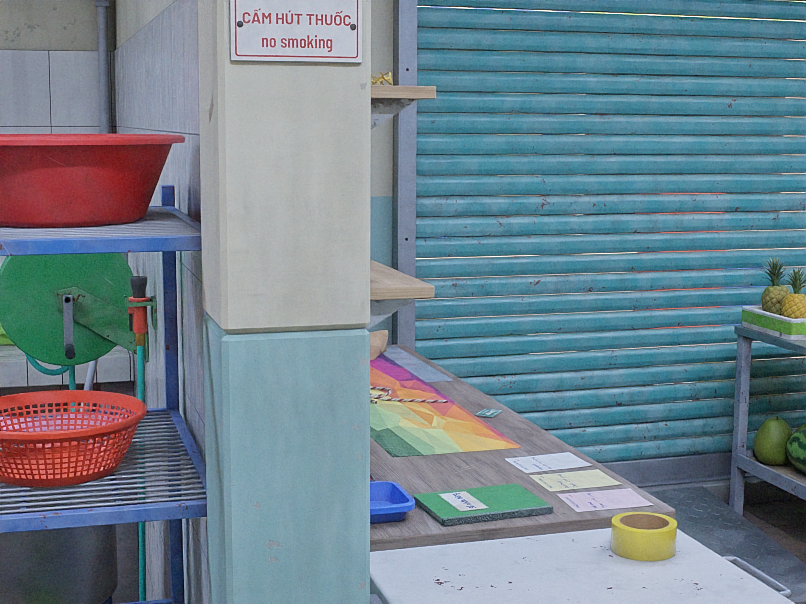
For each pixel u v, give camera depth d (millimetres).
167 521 2878
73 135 2192
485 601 1765
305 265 1611
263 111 1567
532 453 2567
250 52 1546
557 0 4486
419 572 1877
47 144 1802
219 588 1720
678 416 4885
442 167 4451
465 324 4564
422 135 4423
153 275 2978
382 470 2437
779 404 5012
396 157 4399
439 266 4502
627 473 4847
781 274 4567
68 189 1864
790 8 4767
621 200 4675
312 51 1569
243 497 1632
